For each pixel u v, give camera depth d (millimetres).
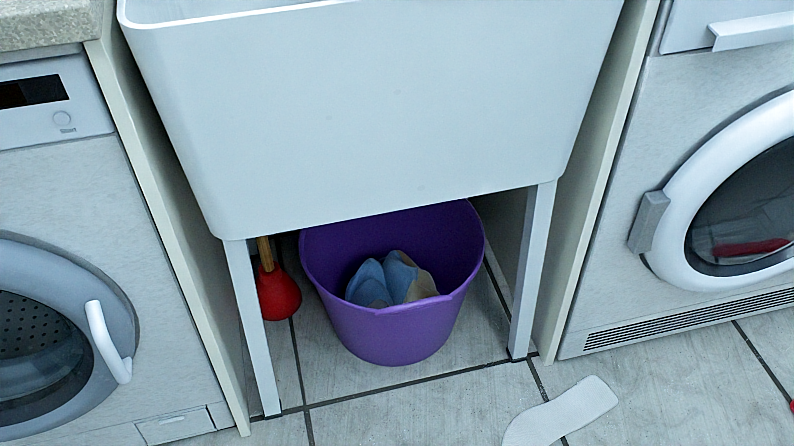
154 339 1028
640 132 934
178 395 1151
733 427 1284
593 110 963
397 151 860
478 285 1517
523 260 1160
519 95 839
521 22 754
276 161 821
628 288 1224
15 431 1031
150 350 1045
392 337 1256
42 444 1159
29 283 820
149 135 815
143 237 874
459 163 906
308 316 1464
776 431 1278
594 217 1057
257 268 1556
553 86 841
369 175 881
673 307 1318
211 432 1287
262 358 1152
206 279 1075
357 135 822
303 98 759
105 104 727
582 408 1296
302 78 738
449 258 1445
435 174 911
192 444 1271
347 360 1389
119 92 701
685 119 937
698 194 992
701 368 1371
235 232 900
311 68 731
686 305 1325
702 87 900
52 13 602
